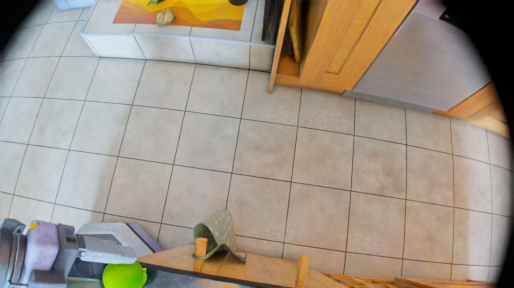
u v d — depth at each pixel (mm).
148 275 354
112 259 290
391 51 924
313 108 1385
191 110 1389
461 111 1182
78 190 1308
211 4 1267
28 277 221
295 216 1271
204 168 1324
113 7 1282
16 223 278
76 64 1467
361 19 814
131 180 1316
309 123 1368
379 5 731
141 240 1081
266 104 1392
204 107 1392
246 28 1233
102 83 1434
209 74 1432
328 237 1249
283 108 1386
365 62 1020
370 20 804
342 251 1237
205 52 1337
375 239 1244
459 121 1369
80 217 1280
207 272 479
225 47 1275
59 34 1525
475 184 1293
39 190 1311
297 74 1252
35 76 1461
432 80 1024
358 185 1299
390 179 1303
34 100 1424
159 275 354
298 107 1386
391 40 868
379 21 795
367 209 1274
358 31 872
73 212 1285
